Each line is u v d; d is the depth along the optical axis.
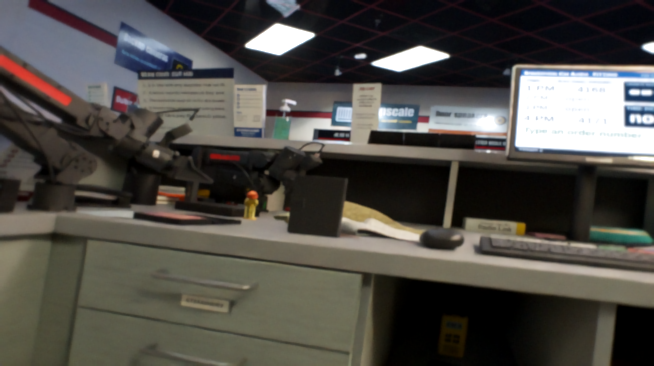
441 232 0.687
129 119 0.857
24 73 0.705
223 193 1.622
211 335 0.644
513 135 1.062
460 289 1.382
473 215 1.418
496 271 0.562
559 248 0.684
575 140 1.028
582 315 0.610
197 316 0.651
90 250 0.701
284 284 0.624
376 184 1.506
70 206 0.780
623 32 5.201
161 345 0.661
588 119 1.041
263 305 0.629
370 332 0.664
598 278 0.535
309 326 0.612
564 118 1.053
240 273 0.640
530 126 1.062
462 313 1.045
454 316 1.044
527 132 1.058
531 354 0.889
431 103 8.354
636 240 1.168
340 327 0.602
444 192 1.452
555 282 0.545
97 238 0.723
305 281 0.618
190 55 6.488
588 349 0.568
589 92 1.066
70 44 4.507
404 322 1.298
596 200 1.349
